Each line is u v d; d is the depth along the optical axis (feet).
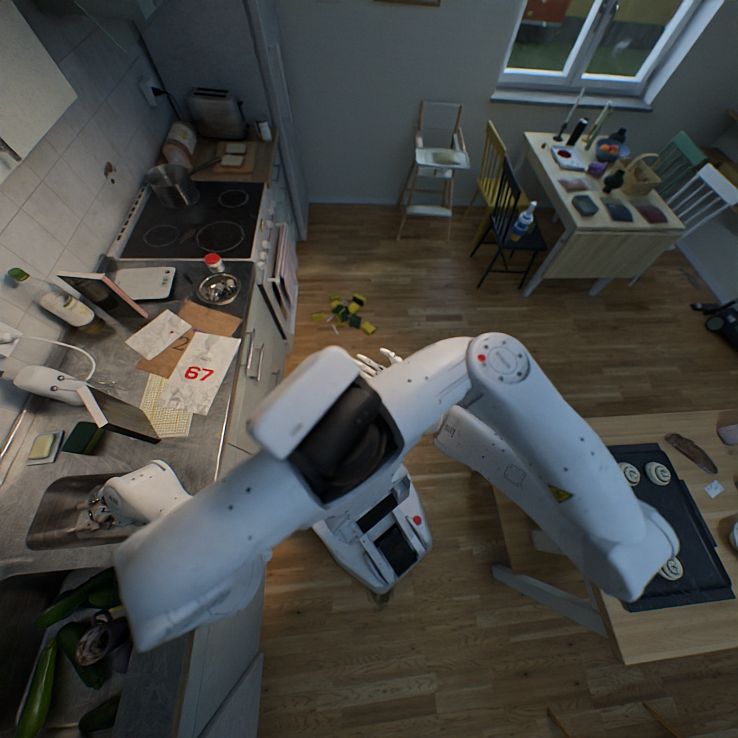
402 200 8.758
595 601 2.903
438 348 1.266
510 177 5.977
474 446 1.709
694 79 7.319
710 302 8.649
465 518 5.461
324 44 6.269
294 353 6.811
